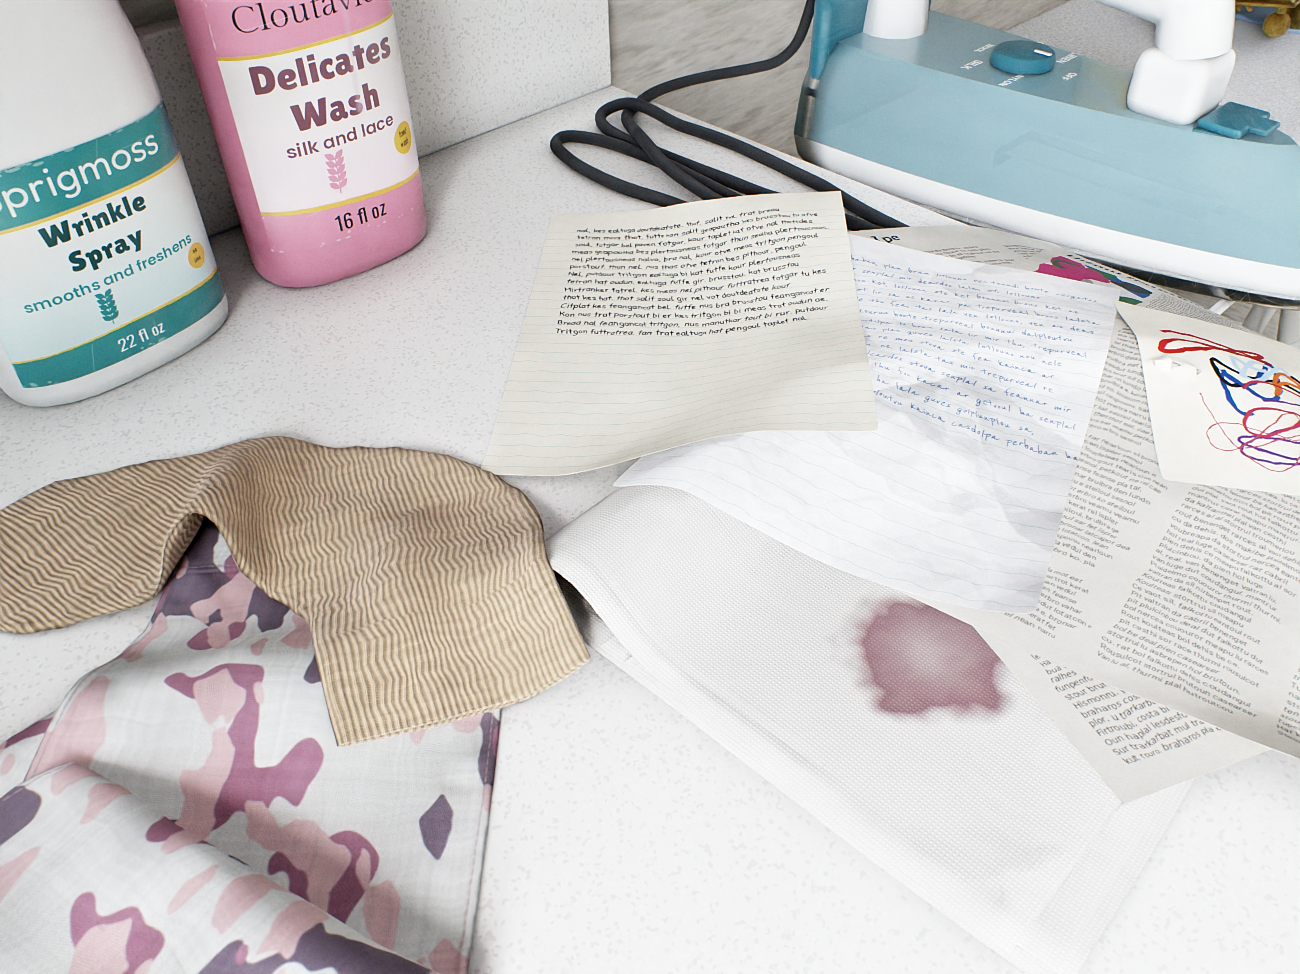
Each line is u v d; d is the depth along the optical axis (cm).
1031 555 35.2
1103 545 35.6
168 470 40.1
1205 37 49.1
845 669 32.1
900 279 47.4
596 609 32.5
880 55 58.9
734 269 49.8
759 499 36.1
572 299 49.0
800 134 63.3
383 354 46.1
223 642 33.2
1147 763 29.4
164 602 35.3
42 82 37.3
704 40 74.4
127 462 41.0
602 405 43.0
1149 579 34.4
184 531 34.9
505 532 35.8
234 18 41.9
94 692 30.2
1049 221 55.9
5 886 25.1
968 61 57.9
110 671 31.2
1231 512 36.2
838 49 60.3
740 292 48.4
